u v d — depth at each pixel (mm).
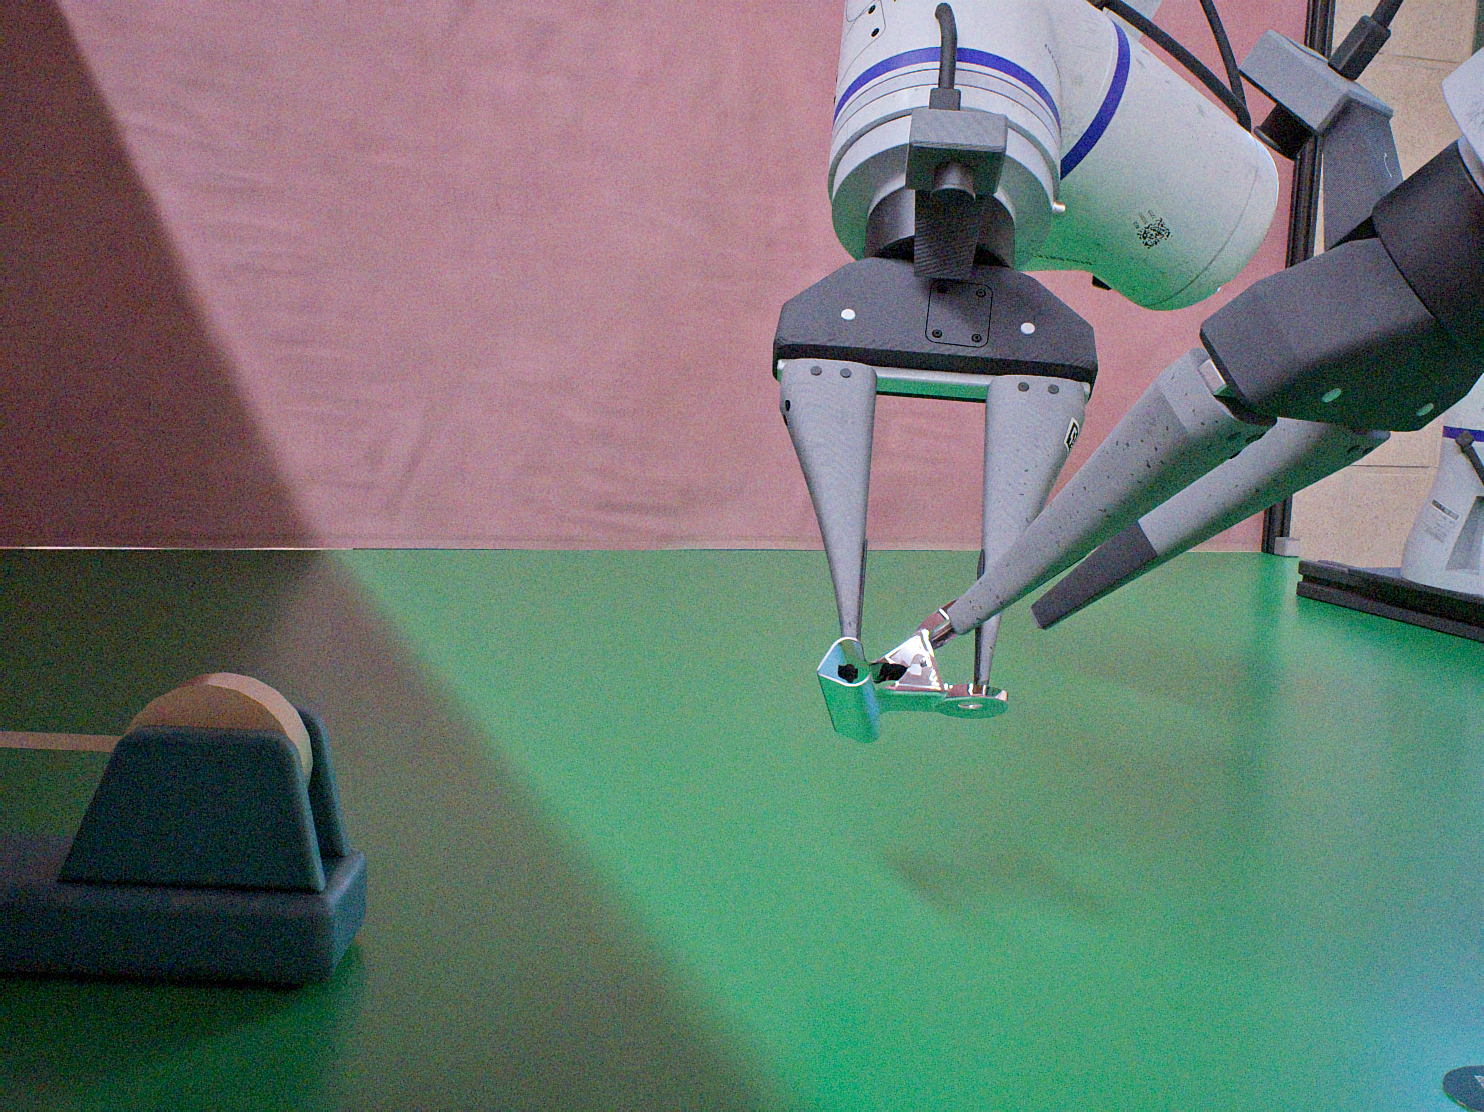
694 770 831
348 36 1468
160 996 533
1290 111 539
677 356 1595
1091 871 704
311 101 1465
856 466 685
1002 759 882
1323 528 2719
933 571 1559
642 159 1559
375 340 1510
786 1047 518
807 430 693
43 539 1444
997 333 711
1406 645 1287
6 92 1387
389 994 544
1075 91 800
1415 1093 508
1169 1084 506
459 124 1511
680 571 1482
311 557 1459
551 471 1570
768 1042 521
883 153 734
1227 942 628
